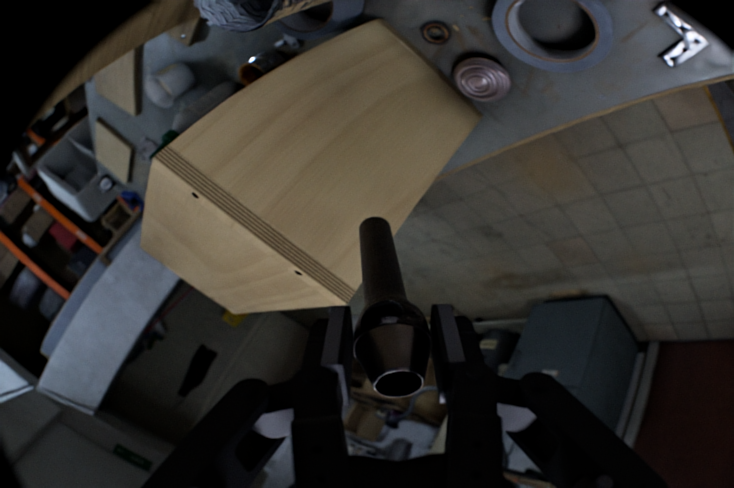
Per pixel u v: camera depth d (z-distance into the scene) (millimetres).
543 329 1966
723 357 1583
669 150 970
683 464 1417
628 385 1934
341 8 283
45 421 1601
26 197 2424
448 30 308
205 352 4223
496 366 2436
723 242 1156
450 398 117
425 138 353
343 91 292
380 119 318
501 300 2401
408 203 337
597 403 1688
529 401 104
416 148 345
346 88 294
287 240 265
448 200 1756
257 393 102
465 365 115
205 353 4224
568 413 97
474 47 326
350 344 143
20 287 2473
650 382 1868
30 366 2807
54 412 1856
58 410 1952
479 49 326
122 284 2477
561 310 1956
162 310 3736
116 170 983
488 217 1748
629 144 1041
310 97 272
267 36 383
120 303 2462
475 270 2217
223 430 90
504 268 2073
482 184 1564
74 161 1626
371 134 312
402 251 2363
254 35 384
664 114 860
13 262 2376
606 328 1773
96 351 2304
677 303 1625
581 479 86
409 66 343
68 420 2062
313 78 273
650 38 220
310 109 273
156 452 2511
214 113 222
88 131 1553
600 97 319
